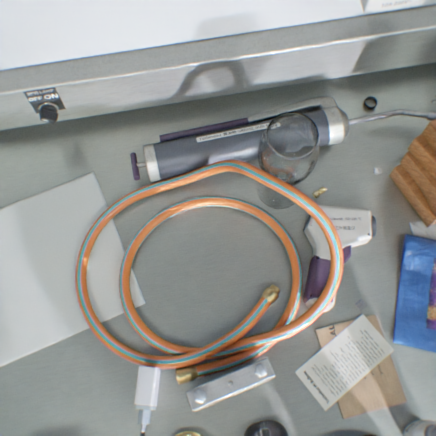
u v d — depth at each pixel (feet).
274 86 2.916
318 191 2.806
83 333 2.611
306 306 2.640
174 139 2.796
